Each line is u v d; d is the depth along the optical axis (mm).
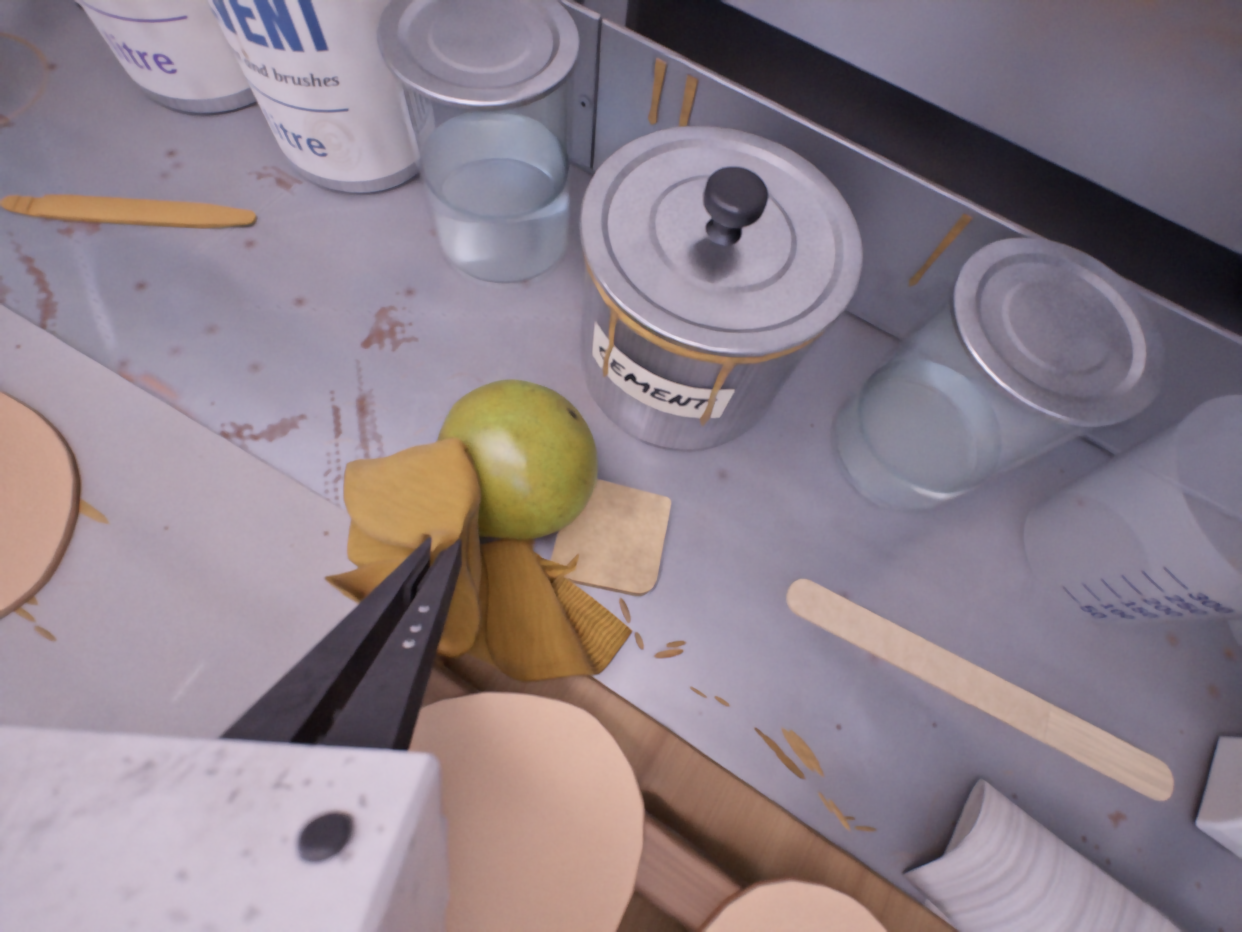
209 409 288
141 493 267
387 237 336
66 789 77
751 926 162
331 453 286
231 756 84
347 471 246
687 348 220
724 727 259
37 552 250
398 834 75
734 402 260
